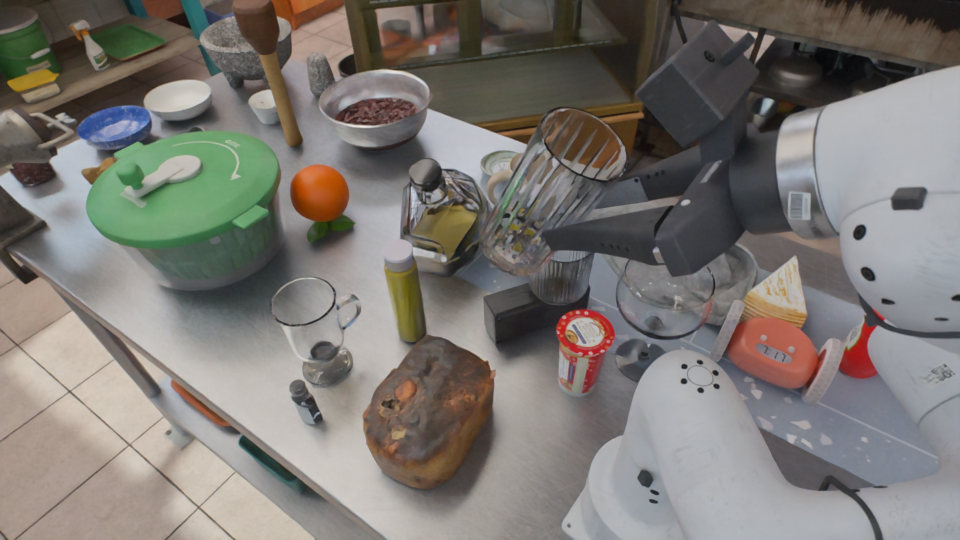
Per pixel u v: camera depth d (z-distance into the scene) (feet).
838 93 7.146
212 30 4.203
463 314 2.783
